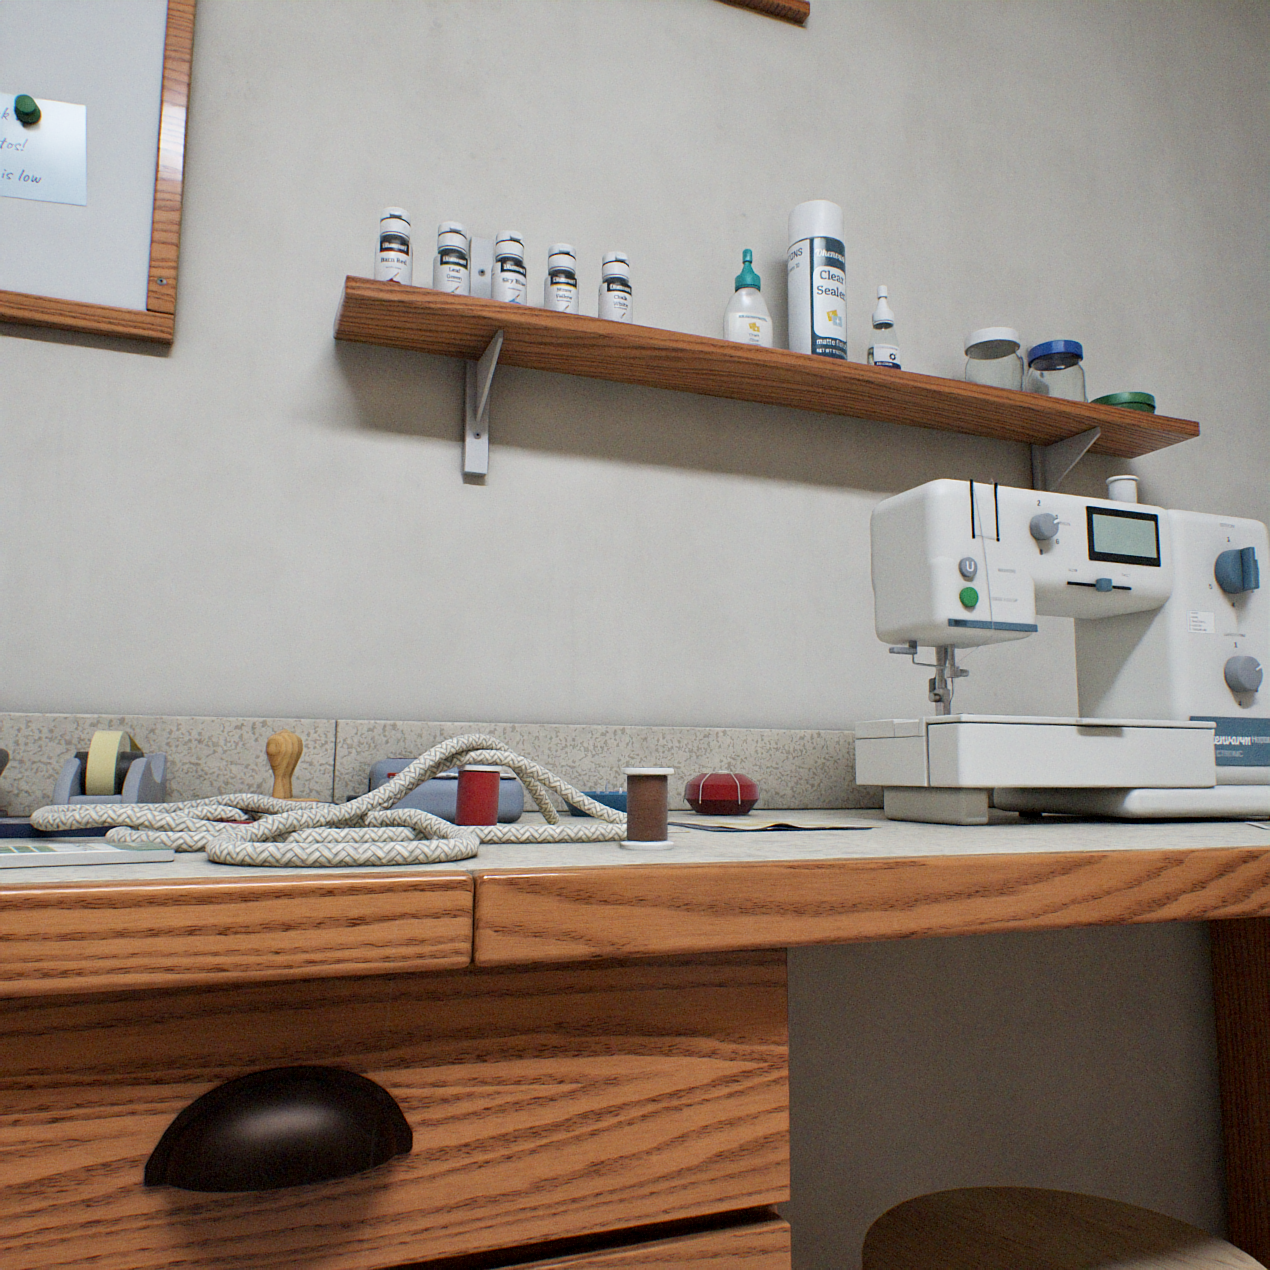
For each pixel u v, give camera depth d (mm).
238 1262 422
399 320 1012
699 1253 493
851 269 1329
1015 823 893
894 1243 798
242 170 1061
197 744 965
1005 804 1027
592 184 1207
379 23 1134
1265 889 614
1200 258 1573
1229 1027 1353
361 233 1099
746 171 1288
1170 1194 1340
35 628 943
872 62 1383
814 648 1242
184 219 1034
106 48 1013
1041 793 983
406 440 1090
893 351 1232
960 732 828
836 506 1278
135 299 995
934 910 528
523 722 1100
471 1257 473
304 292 1069
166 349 1013
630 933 467
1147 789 894
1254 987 1324
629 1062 492
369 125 1116
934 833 741
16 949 380
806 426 1276
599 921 463
